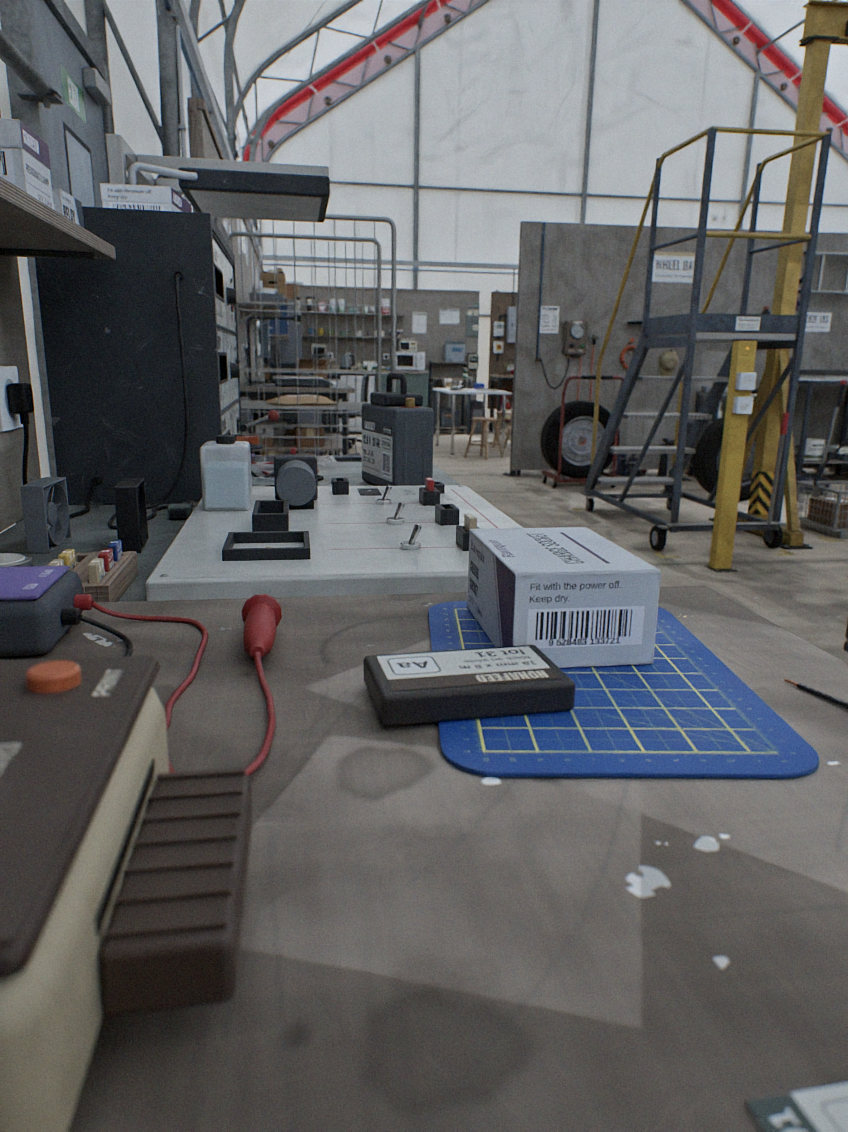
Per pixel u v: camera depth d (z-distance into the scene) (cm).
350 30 1090.8
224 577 75.1
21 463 117.7
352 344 1230.4
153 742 28.9
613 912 28.2
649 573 48.9
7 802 21.2
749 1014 24.0
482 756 38.4
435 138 1216.7
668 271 772.1
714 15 1232.9
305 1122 20.4
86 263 121.4
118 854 23.1
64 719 25.9
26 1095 16.9
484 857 31.1
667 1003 24.3
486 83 1209.8
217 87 859.1
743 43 1252.9
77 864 20.6
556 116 1236.0
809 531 555.1
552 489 719.6
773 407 521.6
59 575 54.9
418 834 32.5
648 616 49.6
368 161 1209.6
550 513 605.3
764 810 34.8
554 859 31.1
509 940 26.7
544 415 787.0
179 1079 21.5
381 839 32.1
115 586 78.4
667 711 43.7
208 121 360.4
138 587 84.5
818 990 25.0
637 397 797.4
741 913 28.3
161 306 124.4
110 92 325.0
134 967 20.8
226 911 22.1
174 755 38.6
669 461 818.8
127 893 22.6
